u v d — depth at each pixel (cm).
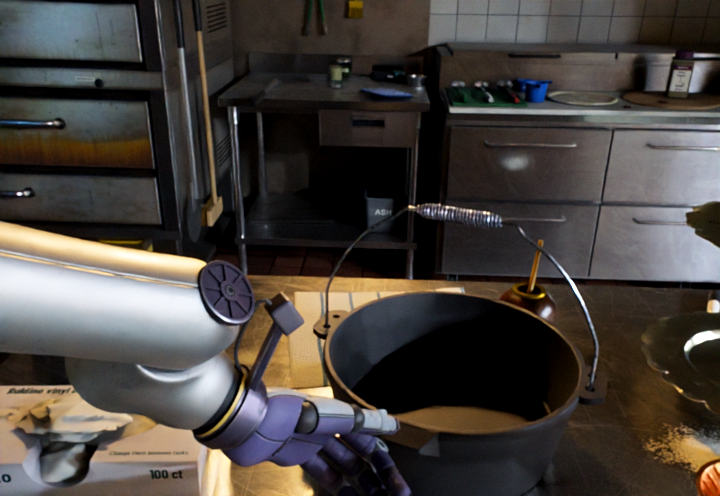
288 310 46.8
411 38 341.0
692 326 96.5
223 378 47.5
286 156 367.8
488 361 90.0
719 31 336.0
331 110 284.2
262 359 48.2
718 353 91.9
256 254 354.5
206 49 288.9
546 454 70.1
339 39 342.3
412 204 301.5
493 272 295.6
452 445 64.2
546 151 273.1
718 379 86.1
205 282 40.8
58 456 65.4
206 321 40.3
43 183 251.3
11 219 257.5
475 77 309.1
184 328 39.3
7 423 68.6
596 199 280.6
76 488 64.7
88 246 36.5
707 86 307.7
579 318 108.5
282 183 374.1
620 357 97.9
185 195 262.6
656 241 287.3
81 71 234.7
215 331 40.9
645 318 109.0
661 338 93.2
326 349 76.3
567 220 284.7
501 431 63.7
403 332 90.3
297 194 370.7
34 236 34.1
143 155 245.6
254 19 339.9
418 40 341.3
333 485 59.1
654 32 336.9
